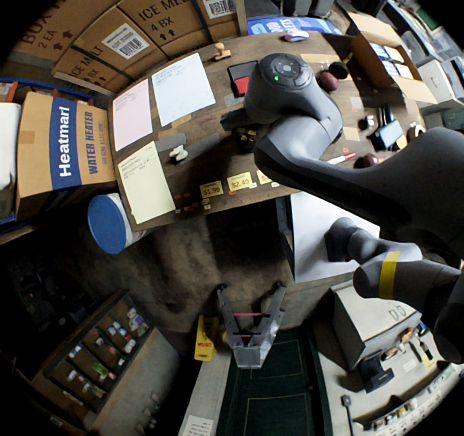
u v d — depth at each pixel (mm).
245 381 1111
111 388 727
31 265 1894
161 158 532
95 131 470
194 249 1601
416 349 443
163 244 1643
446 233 54
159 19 206
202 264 1632
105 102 1328
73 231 1923
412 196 77
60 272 2501
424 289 129
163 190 558
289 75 141
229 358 1400
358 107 391
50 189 275
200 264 1636
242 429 504
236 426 546
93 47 176
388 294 226
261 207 1414
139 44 284
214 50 403
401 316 654
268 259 1523
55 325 1601
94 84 354
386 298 234
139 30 218
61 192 347
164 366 1777
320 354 1118
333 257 629
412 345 524
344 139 434
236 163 506
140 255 1737
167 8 168
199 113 478
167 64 433
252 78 169
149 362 1562
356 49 277
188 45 387
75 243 1987
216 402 818
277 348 1488
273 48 376
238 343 929
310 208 614
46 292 2148
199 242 1574
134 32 216
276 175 229
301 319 1673
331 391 642
